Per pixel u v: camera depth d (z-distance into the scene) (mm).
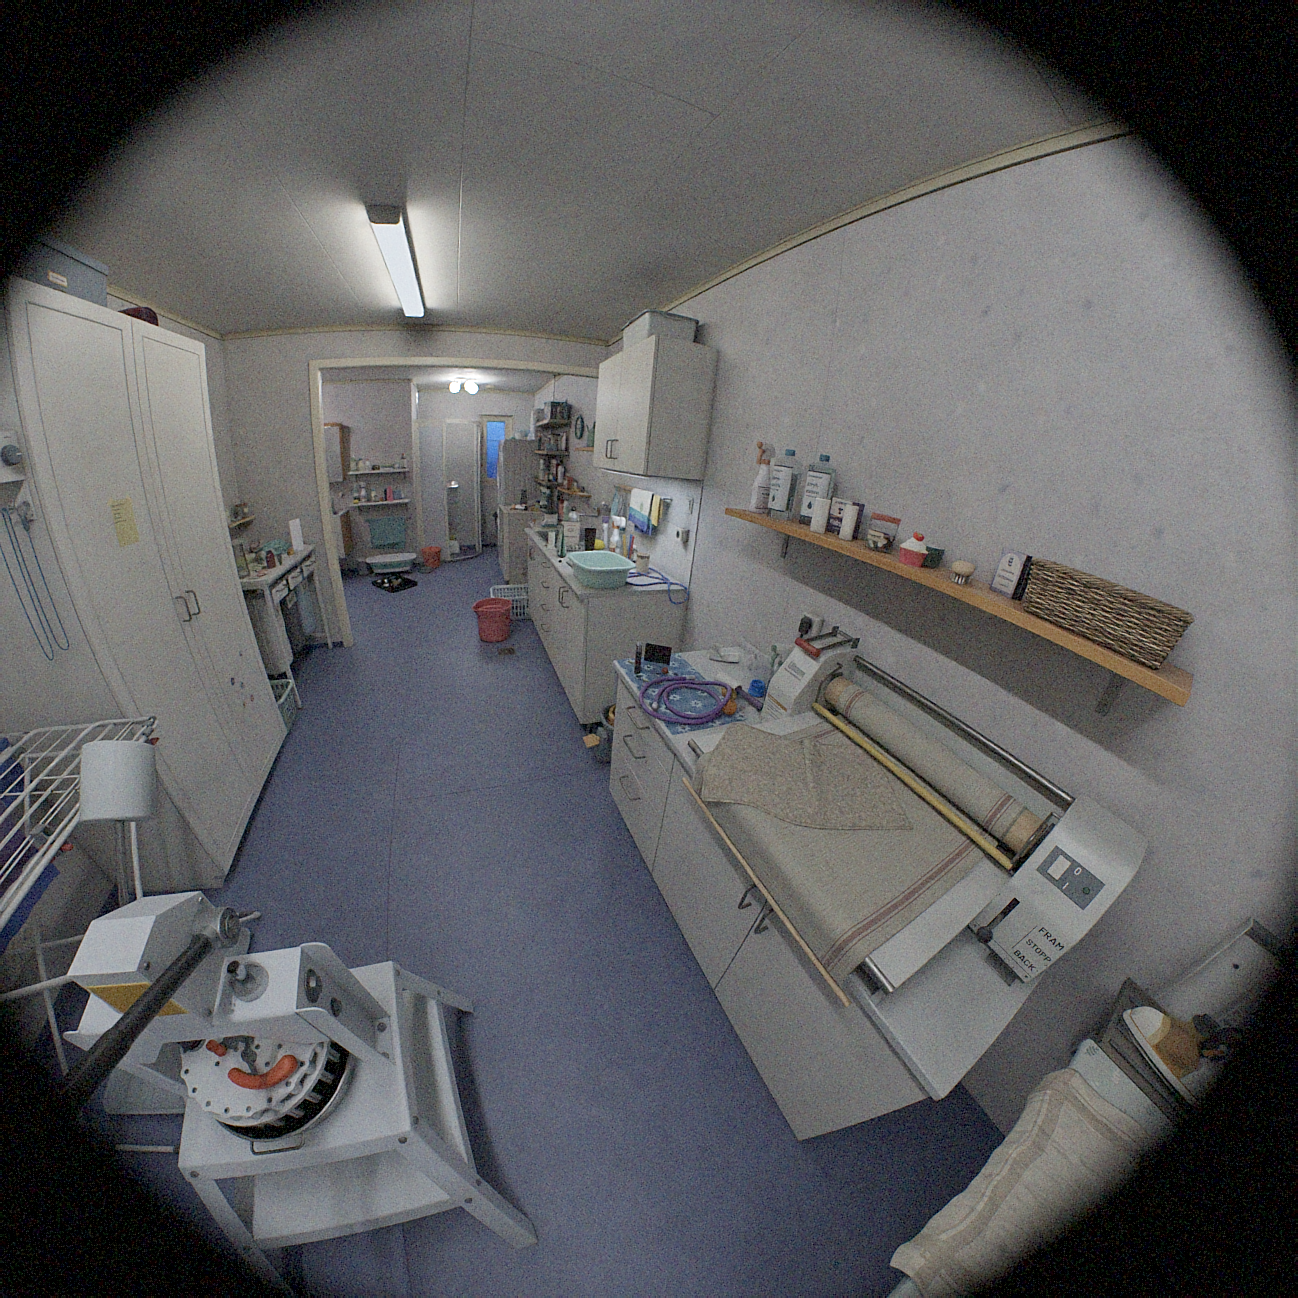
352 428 4247
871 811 814
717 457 1814
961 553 877
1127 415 472
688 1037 1039
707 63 461
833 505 1161
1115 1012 374
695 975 1234
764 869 753
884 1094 499
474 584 4793
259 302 1505
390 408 4325
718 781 898
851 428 1125
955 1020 480
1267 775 309
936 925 561
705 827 1094
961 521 863
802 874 672
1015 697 779
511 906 1423
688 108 598
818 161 705
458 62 447
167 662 1046
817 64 415
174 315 1318
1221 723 386
